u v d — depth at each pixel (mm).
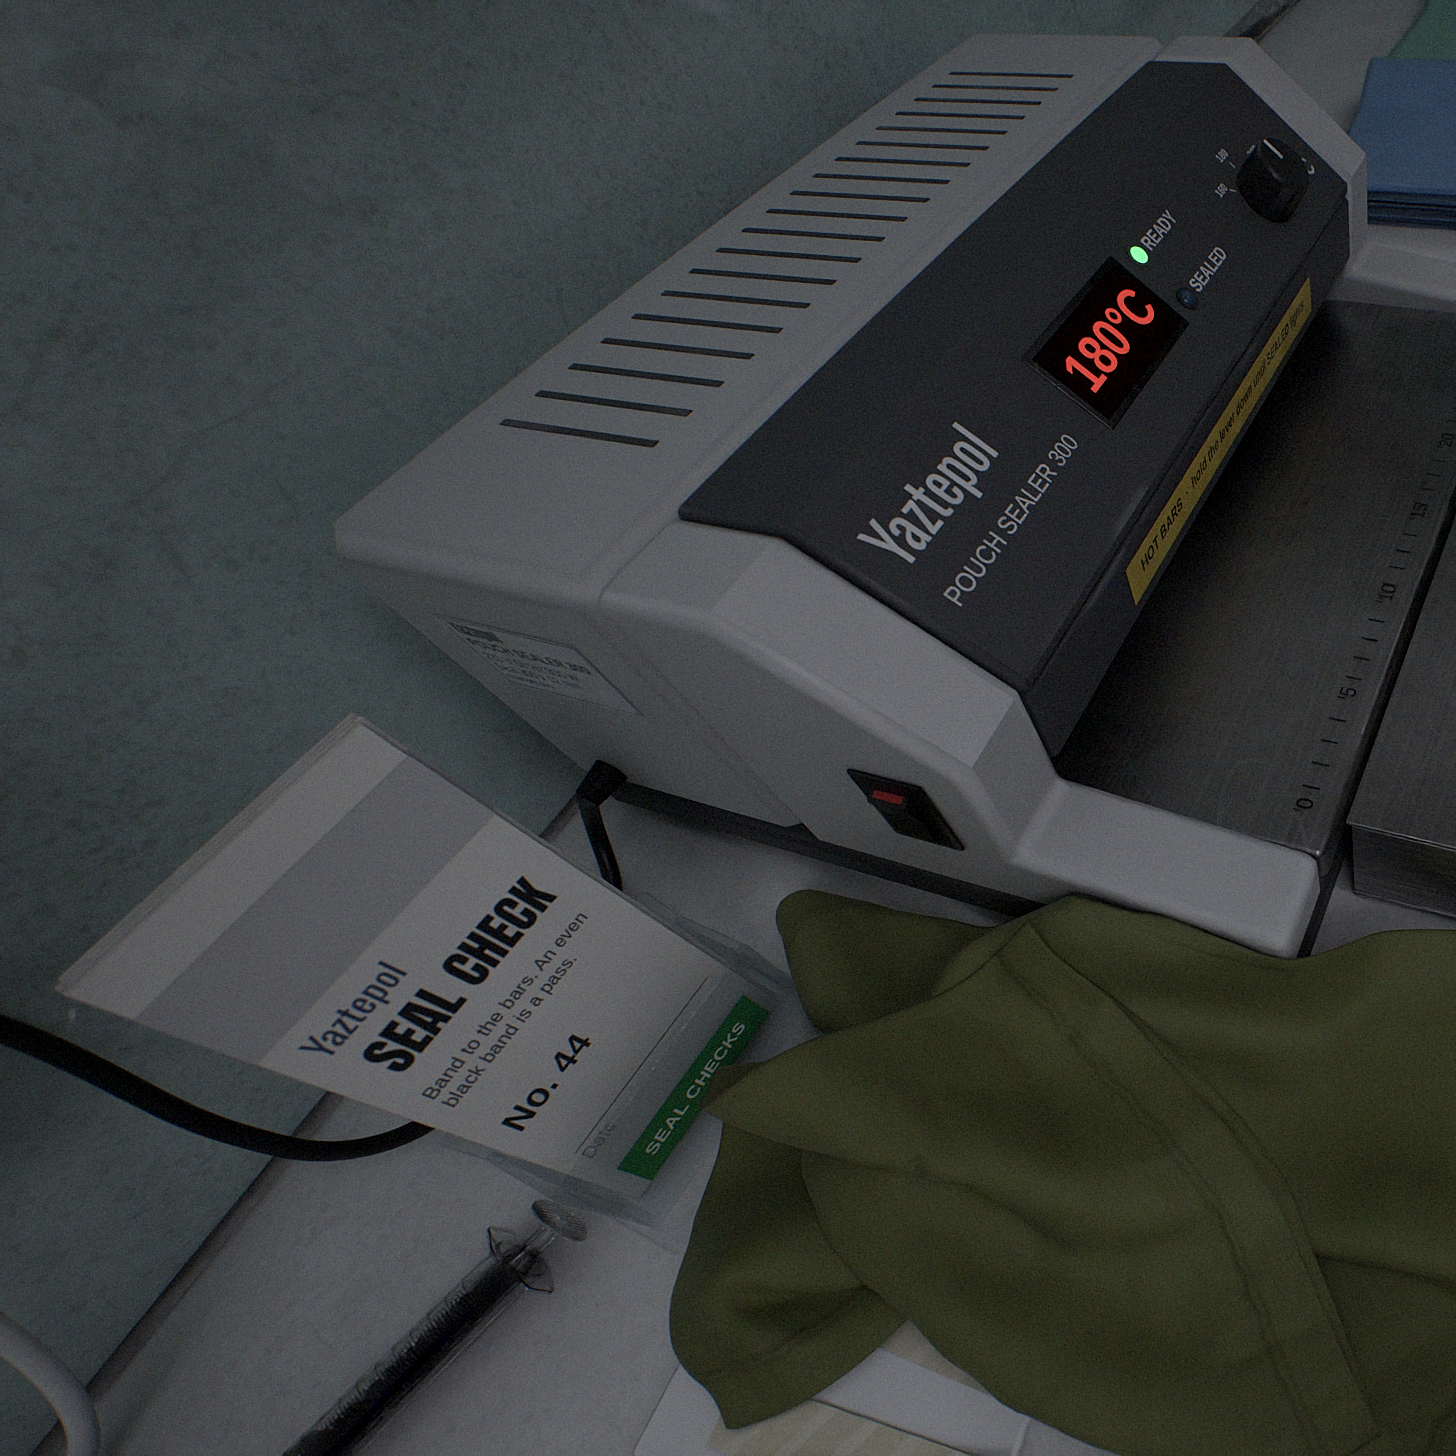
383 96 269
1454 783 304
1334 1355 245
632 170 345
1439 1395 246
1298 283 394
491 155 300
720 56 365
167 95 226
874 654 241
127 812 252
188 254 238
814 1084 246
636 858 367
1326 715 322
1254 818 301
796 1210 271
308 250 262
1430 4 796
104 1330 270
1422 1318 260
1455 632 340
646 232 356
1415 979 311
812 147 418
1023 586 271
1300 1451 234
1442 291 456
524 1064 252
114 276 226
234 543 262
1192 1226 259
